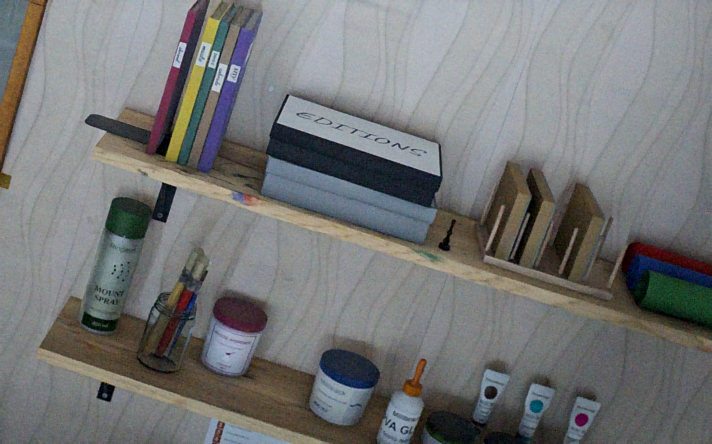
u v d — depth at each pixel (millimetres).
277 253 1932
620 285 1777
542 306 1903
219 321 1859
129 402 2000
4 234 1973
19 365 2009
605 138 1850
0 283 1988
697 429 1911
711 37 1810
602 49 1829
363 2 1854
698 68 1819
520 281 1674
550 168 1866
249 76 1890
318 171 1695
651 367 1902
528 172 1871
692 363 1894
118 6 1893
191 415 1992
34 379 2010
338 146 1683
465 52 1851
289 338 1953
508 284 1675
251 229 1930
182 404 1774
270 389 1868
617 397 1915
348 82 1876
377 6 1853
